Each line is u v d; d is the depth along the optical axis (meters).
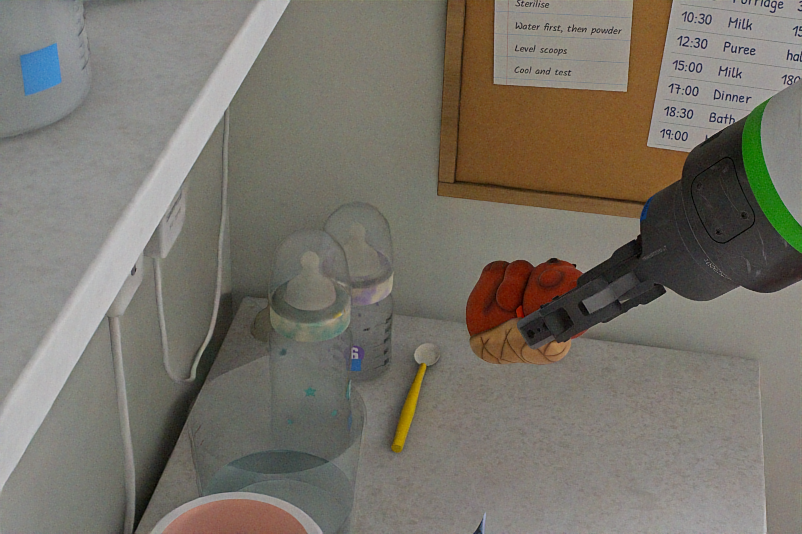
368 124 1.242
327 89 1.231
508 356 1.024
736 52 1.137
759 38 1.128
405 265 1.312
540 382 1.230
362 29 1.196
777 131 0.814
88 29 0.480
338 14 1.193
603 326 1.311
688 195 0.866
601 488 1.123
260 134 1.265
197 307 1.247
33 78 0.410
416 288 1.324
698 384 1.234
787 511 1.388
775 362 1.301
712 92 1.158
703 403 1.213
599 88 1.172
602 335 1.317
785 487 1.373
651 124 1.182
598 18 1.141
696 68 1.150
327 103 1.238
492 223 1.274
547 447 1.161
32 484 0.910
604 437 1.173
